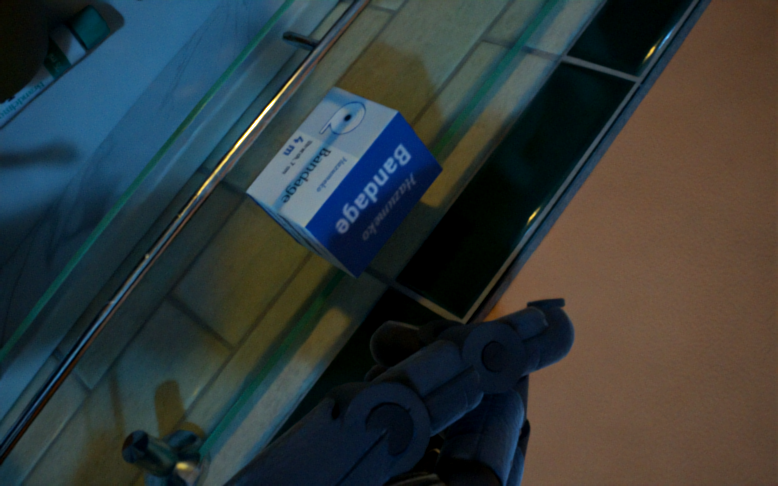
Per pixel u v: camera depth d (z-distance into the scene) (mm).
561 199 435
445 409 219
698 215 400
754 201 389
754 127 409
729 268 378
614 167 437
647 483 346
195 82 605
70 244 578
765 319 358
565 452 371
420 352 227
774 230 376
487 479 213
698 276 384
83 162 624
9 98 553
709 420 347
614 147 444
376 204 393
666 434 354
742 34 441
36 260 589
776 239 374
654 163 427
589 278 411
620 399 372
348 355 439
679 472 342
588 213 431
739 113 417
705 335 368
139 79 630
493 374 225
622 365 380
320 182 381
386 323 279
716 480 333
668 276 391
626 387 373
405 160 395
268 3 614
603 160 443
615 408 371
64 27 559
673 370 367
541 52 493
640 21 462
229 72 378
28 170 598
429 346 229
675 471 343
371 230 397
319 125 402
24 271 590
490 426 229
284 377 456
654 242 404
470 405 224
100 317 344
